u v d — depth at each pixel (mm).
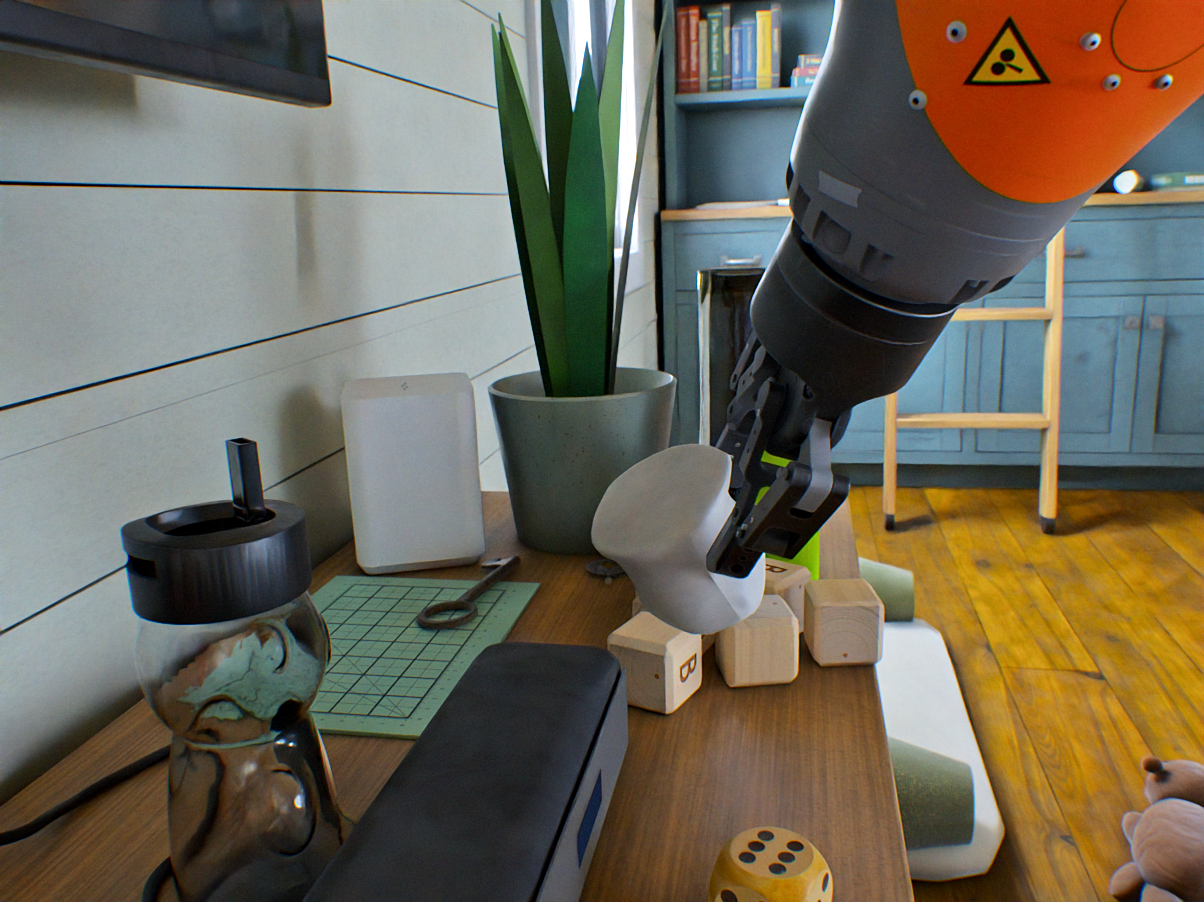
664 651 574
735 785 512
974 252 337
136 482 661
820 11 3117
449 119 1242
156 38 483
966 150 309
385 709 600
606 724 469
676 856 458
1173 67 282
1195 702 1725
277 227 835
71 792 530
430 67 1176
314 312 901
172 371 698
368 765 544
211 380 744
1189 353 2781
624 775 525
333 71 933
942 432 2957
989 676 1847
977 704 1747
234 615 381
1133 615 2087
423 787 403
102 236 626
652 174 2949
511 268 1515
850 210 343
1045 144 301
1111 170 323
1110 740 1617
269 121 821
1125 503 2832
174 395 700
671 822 484
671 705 581
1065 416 2886
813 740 552
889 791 502
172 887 450
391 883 346
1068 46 276
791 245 388
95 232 620
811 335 388
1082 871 1308
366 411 795
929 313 376
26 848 483
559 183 831
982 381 2900
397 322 1088
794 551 432
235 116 772
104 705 632
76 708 607
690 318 3022
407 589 792
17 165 557
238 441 412
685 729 569
